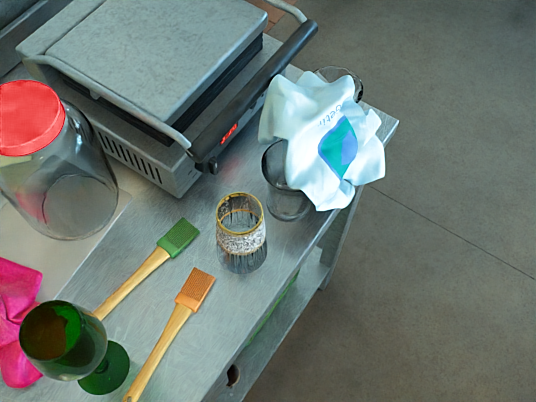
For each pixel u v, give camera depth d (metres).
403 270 1.739
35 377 0.705
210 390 0.713
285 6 0.776
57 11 0.984
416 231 1.807
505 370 1.589
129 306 0.755
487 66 2.167
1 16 0.924
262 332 1.413
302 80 0.798
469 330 1.646
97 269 0.781
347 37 2.238
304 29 0.766
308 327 1.646
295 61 2.171
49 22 0.794
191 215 0.825
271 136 0.718
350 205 1.161
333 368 1.588
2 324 0.700
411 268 1.742
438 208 1.850
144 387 0.698
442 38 2.240
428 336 1.636
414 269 1.741
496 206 1.856
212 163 0.782
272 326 1.421
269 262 0.789
